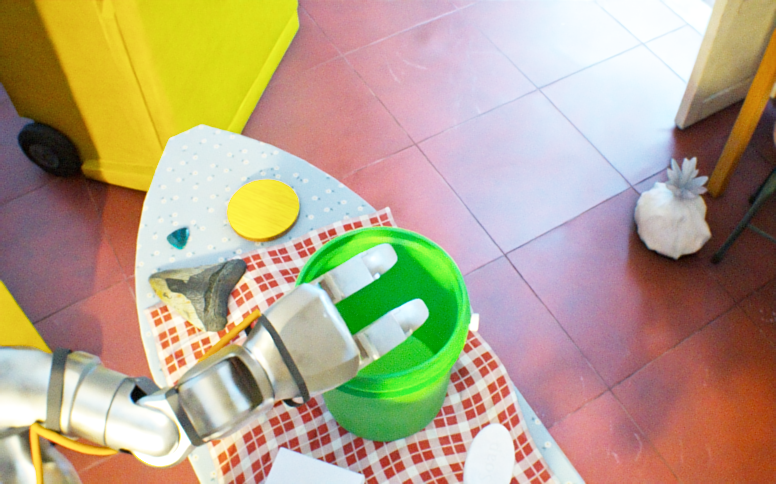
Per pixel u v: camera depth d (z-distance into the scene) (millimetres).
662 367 1878
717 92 2283
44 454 590
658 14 2638
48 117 2090
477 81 2449
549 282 2026
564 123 2342
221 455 892
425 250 822
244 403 581
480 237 2111
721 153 2268
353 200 1100
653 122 2341
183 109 1942
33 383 574
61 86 1957
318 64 2509
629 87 2428
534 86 2435
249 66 2279
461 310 779
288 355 610
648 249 2077
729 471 1717
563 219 2139
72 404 573
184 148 1164
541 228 2123
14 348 595
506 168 2245
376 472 878
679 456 1745
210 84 2058
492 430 872
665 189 1987
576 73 2466
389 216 1082
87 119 2044
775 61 1737
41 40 1827
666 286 2009
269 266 1039
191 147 1165
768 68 1768
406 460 886
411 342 966
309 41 2574
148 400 580
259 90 2394
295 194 1092
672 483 1709
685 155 2264
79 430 580
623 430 1789
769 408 1801
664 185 1996
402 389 759
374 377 727
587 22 2611
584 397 1841
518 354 1911
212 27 1990
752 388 1834
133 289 2040
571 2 2673
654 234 2008
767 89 1815
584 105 2384
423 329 940
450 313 838
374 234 827
